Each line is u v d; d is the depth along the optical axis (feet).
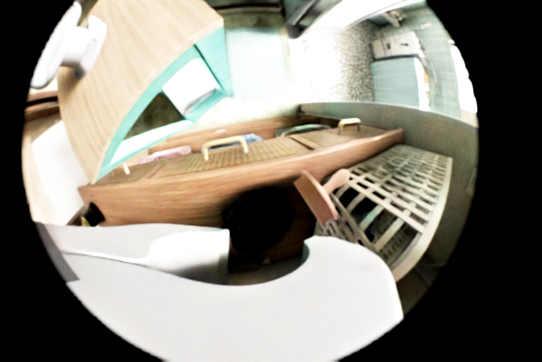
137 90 0.336
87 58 0.166
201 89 2.048
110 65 0.263
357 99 3.281
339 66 2.913
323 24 1.703
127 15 0.188
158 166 0.912
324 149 0.657
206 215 0.660
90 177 0.381
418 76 1.122
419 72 1.085
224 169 0.622
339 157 0.655
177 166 0.842
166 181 0.577
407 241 0.399
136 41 0.263
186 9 0.260
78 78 0.186
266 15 2.292
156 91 0.471
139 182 0.575
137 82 0.323
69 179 1.190
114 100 0.319
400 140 0.741
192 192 0.606
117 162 0.637
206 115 2.965
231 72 2.696
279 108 3.123
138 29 0.244
